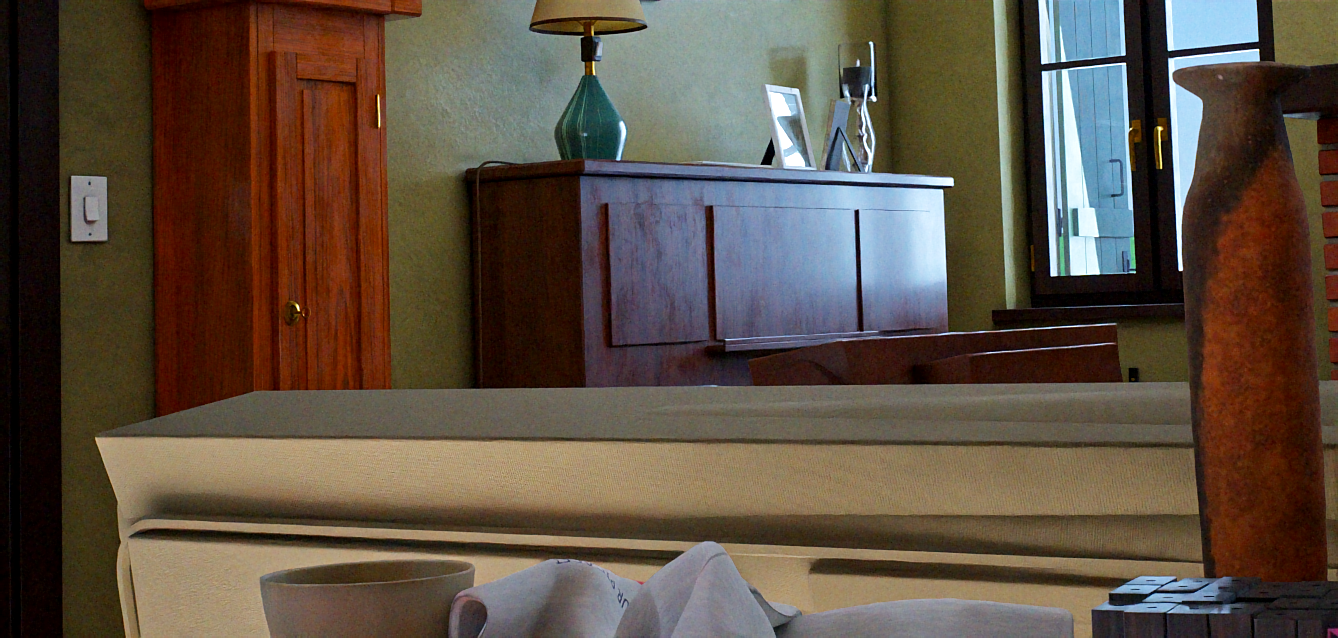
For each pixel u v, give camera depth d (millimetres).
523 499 1503
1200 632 762
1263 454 1034
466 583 1032
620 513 1455
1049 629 1078
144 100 4058
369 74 4177
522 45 4899
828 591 1347
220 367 3975
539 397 1653
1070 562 1252
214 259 3999
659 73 5284
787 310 5074
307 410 1736
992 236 5879
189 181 4049
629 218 4642
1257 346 1036
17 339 3794
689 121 5364
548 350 4560
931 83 6013
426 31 4661
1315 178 5360
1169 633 766
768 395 1533
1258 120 1058
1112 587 1235
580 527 1477
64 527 3850
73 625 3850
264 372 3941
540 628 1059
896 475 1320
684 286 4775
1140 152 5742
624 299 4609
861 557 1335
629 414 1526
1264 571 1031
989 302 5875
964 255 5927
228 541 1666
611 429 1475
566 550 1483
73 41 3942
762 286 5003
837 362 3026
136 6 4059
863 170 5482
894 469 1320
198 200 4032
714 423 1449
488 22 4816
